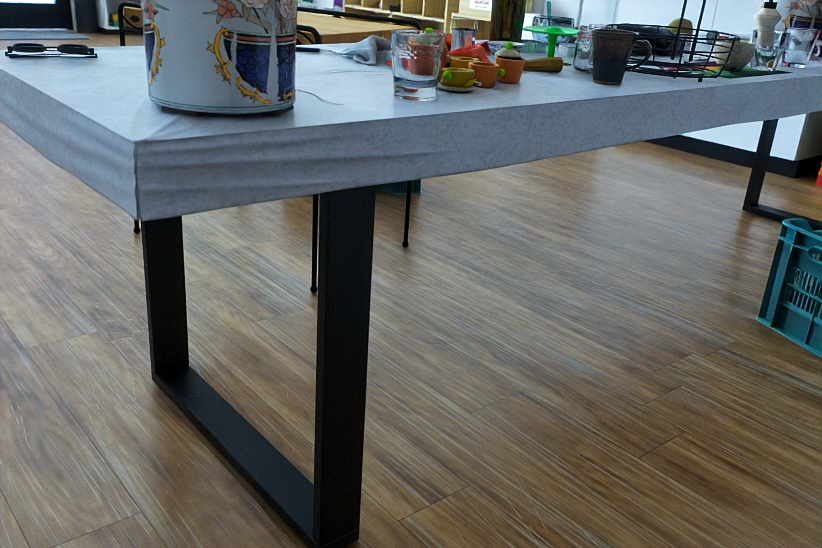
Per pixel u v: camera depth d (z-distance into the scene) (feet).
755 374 6.779
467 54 4.962
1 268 7.860
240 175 3.184
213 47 3.204
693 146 14.858
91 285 7.617
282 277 8.096
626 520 4.878
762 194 12.403
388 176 3.692
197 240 8.937
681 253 9.569
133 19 8.000
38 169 11.157
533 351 6.909
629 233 10.167
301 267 8.381
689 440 5.757
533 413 5.959
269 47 3.312
